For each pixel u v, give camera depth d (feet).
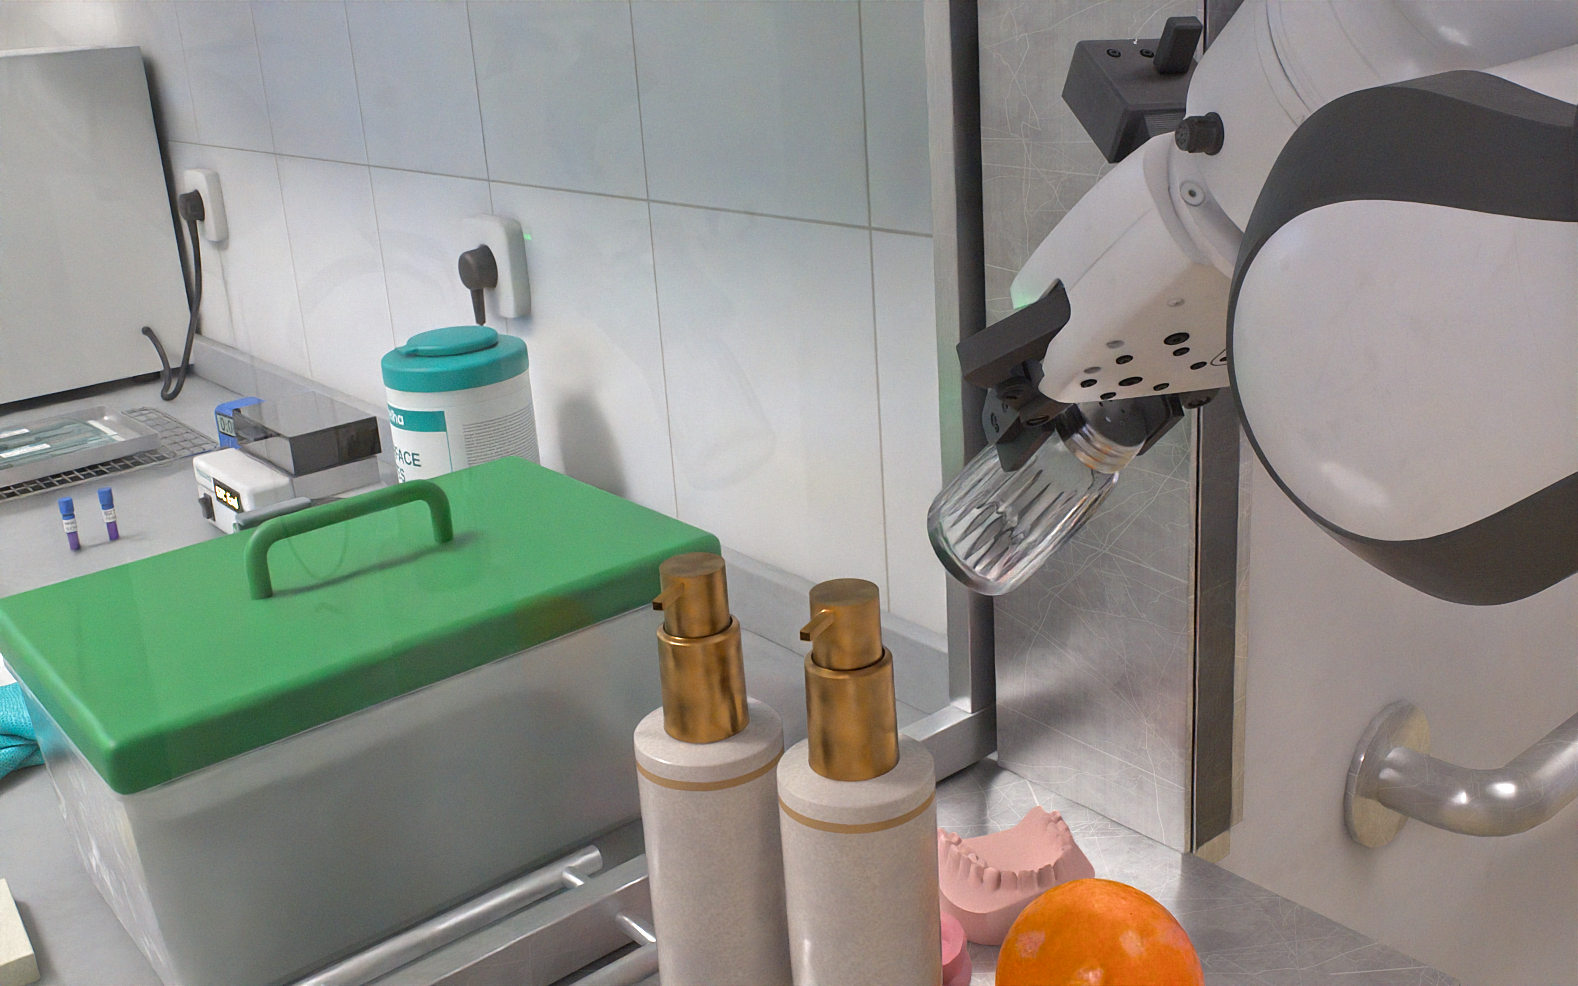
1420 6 1.145
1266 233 0.976
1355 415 0.924
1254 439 1.032
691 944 1.835
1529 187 0.828
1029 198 2.302
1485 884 3.171
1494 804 2.607
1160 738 2.357
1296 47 1.265
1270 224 0.973
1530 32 1.107
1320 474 0.969
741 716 1.807
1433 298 0.868
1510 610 2.992
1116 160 1.709
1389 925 2.918
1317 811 2.649
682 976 1.859
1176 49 1.699
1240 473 2.264
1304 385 0.951
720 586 1.762
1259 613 2.404
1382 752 2.720
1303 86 1.267
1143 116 1.673
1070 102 1.774
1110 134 1.697
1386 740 2.721
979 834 2.472
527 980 2.138
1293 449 0.982
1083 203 1.602
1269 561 2.393
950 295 2.438
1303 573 2.466
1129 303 1.548
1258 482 2.330
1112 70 1.709
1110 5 2.102
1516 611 3.011
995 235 2.375
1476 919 3.177
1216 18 2.020
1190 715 2.310
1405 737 2.766
